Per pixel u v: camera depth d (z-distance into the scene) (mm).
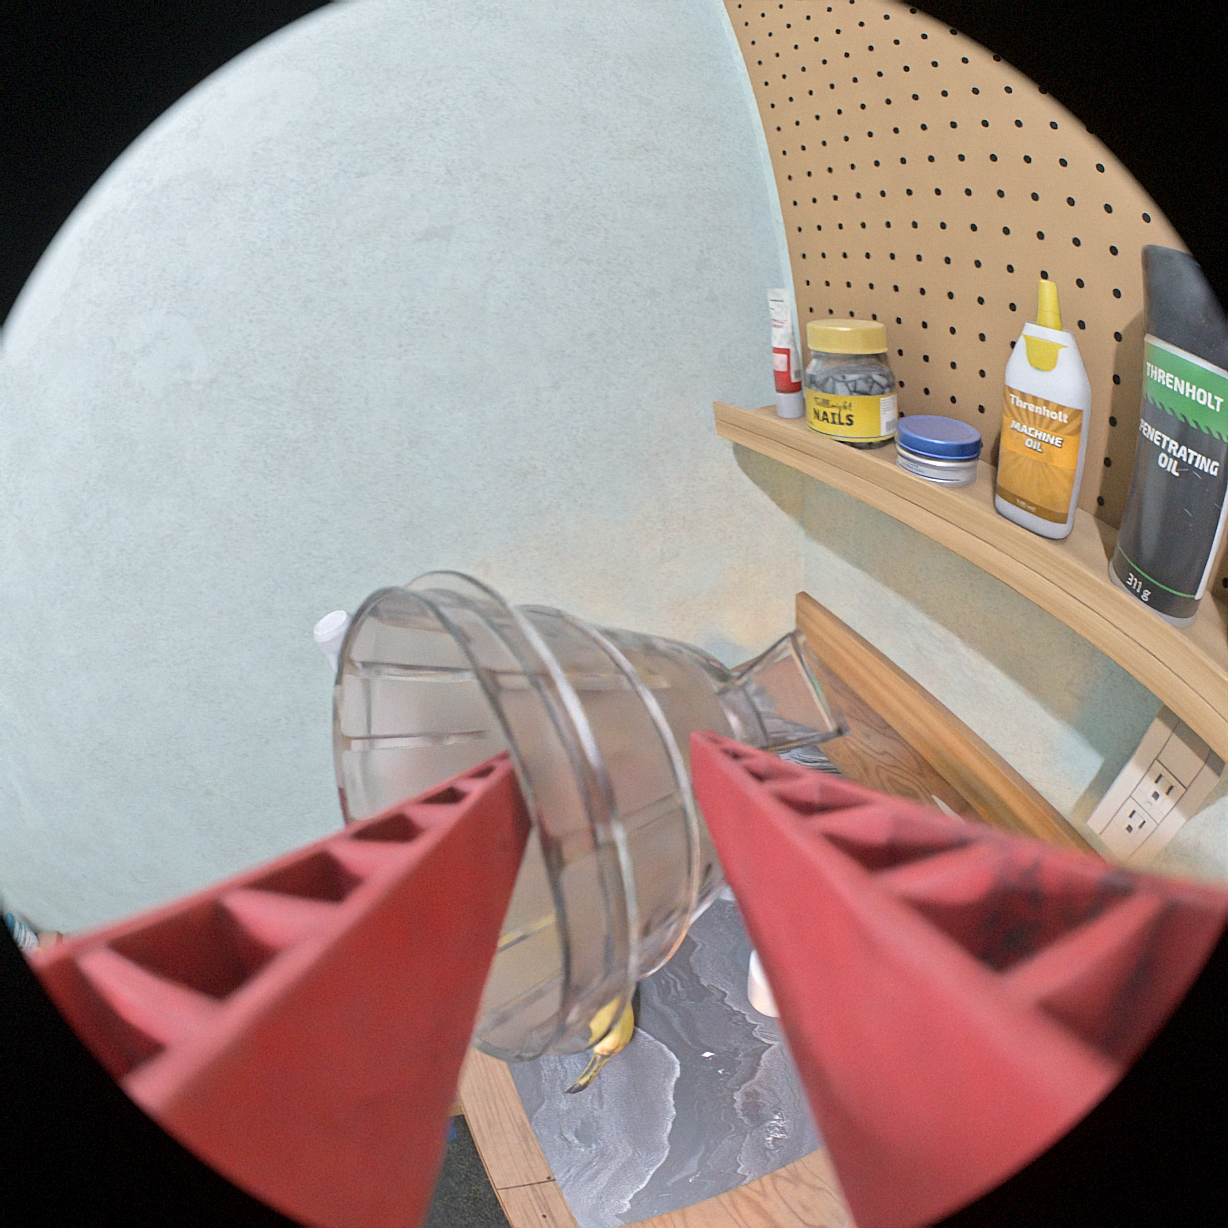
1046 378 167
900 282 281
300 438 346
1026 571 196
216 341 275
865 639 538
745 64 247
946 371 286
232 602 383
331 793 524
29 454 214
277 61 146
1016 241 176
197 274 237
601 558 507
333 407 346
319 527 388
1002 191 161
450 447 401
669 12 221
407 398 367
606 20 218
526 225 325
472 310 350
